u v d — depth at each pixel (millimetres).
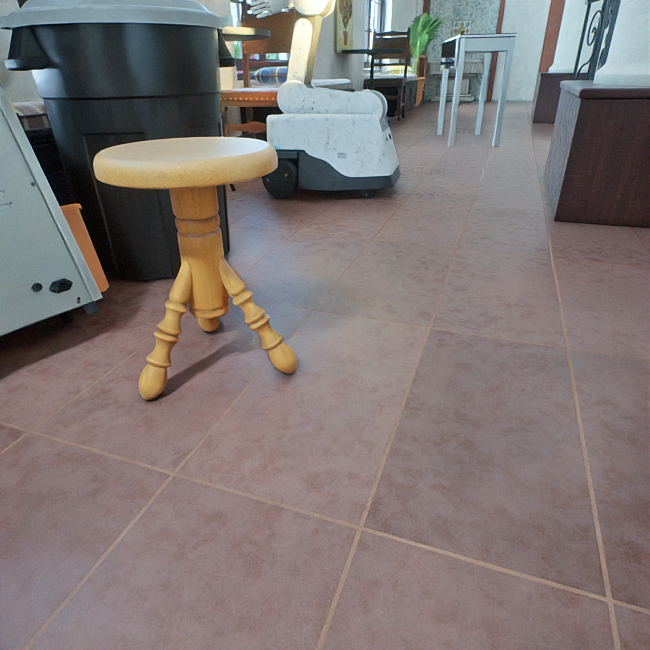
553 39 7770
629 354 1053
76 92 1190
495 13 8213
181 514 692
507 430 840
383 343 1113
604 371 997
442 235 1819
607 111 1730
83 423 875
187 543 649
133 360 1065
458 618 555
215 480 748
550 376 984
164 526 674
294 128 2192
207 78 1317
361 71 6025
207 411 901
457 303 1294
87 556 634
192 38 1233
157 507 704
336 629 546
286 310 1274
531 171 2886
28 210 1028
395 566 614
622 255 1597
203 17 1229
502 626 547
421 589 587
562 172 1935
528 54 8151
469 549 634
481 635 538
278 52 3079
